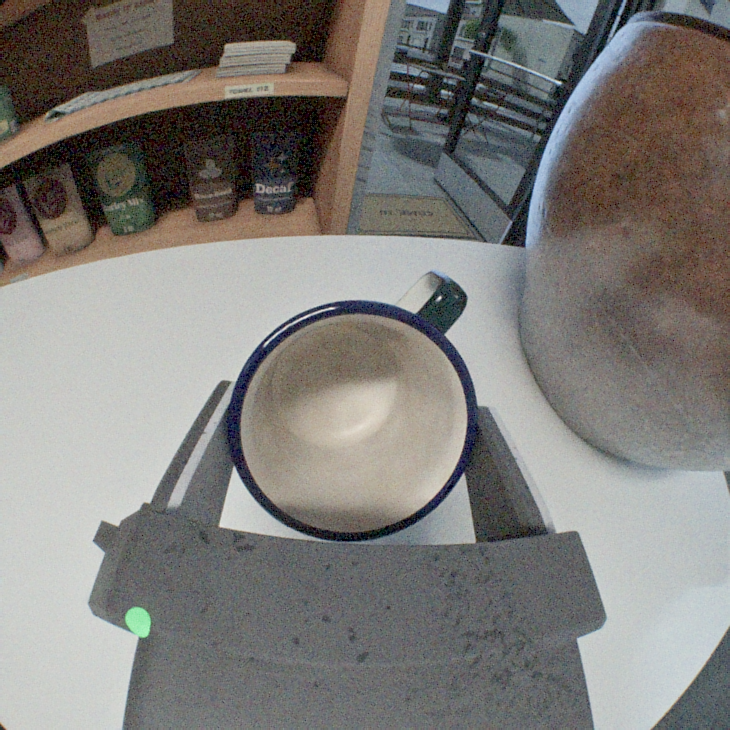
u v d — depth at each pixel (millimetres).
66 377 226
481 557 51
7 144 230
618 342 162
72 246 549
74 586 138
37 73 237
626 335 154
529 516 71
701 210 84
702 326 104
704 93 54
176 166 647
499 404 294
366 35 302
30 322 244
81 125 267
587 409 229
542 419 293
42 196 416
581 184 155
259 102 580
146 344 263
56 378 222
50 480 175
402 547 52
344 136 452
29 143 231
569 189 168
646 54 75
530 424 287
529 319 289
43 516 157
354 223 1007
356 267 361
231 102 557
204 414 89
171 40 363
